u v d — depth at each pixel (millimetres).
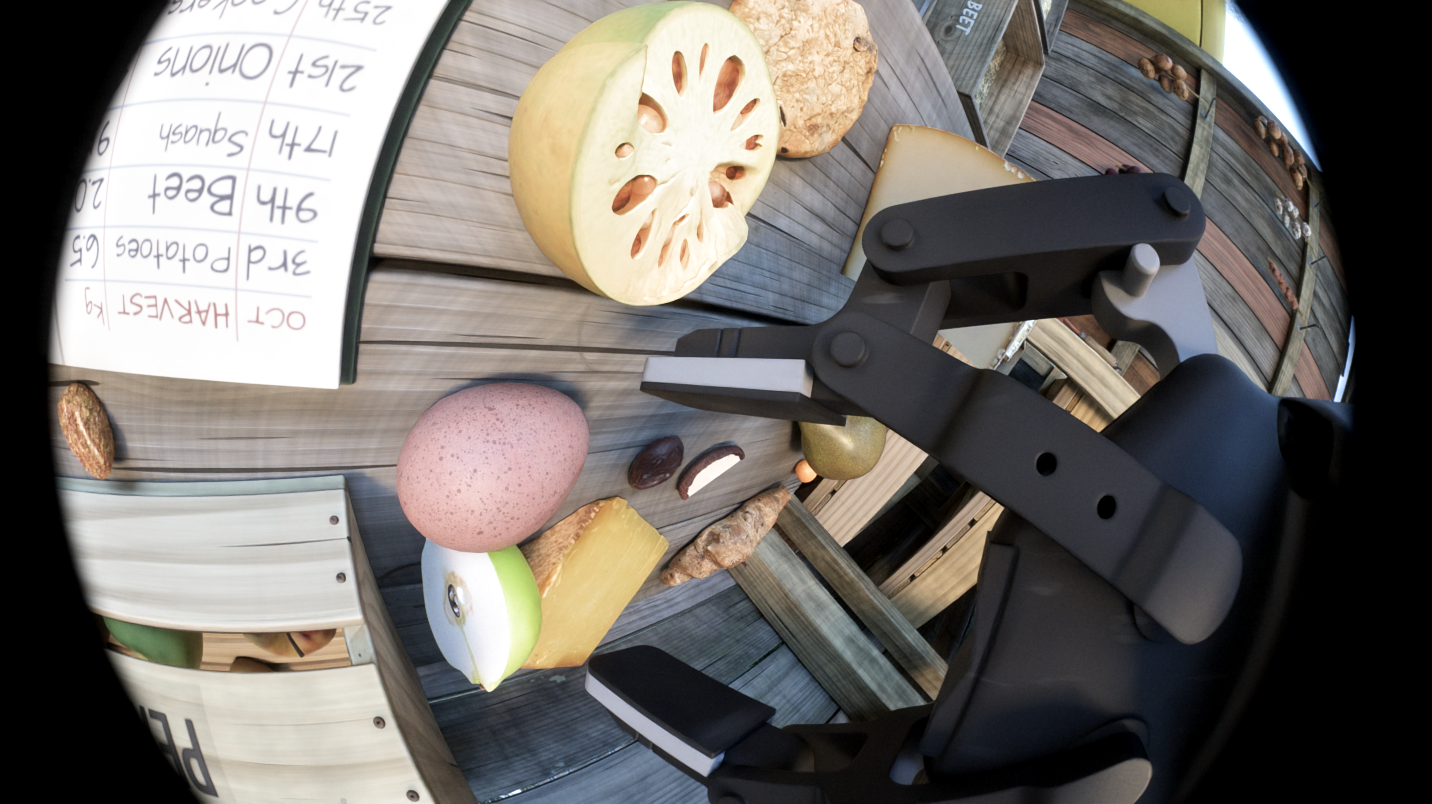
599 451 222
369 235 86
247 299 61
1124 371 674
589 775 278
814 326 65
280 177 52
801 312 251
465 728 261
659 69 66
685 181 91
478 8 65
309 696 52
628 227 84
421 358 124
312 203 63
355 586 90
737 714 63
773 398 62
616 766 299
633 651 83
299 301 74
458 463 108
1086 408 358
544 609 232
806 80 125
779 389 62
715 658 475
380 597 156
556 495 131
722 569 621
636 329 181
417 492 105
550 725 311
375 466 135
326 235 71
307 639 96
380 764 50
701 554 391
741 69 84
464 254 113
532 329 148
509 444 117
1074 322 804
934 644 644
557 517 240
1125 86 513
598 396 194
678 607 525
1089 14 494
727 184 110
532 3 72
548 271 136
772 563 575
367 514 144
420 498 105
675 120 77
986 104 809
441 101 78
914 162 181
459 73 75
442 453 107
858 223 225
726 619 540
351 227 75
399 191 87
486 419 117
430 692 272
